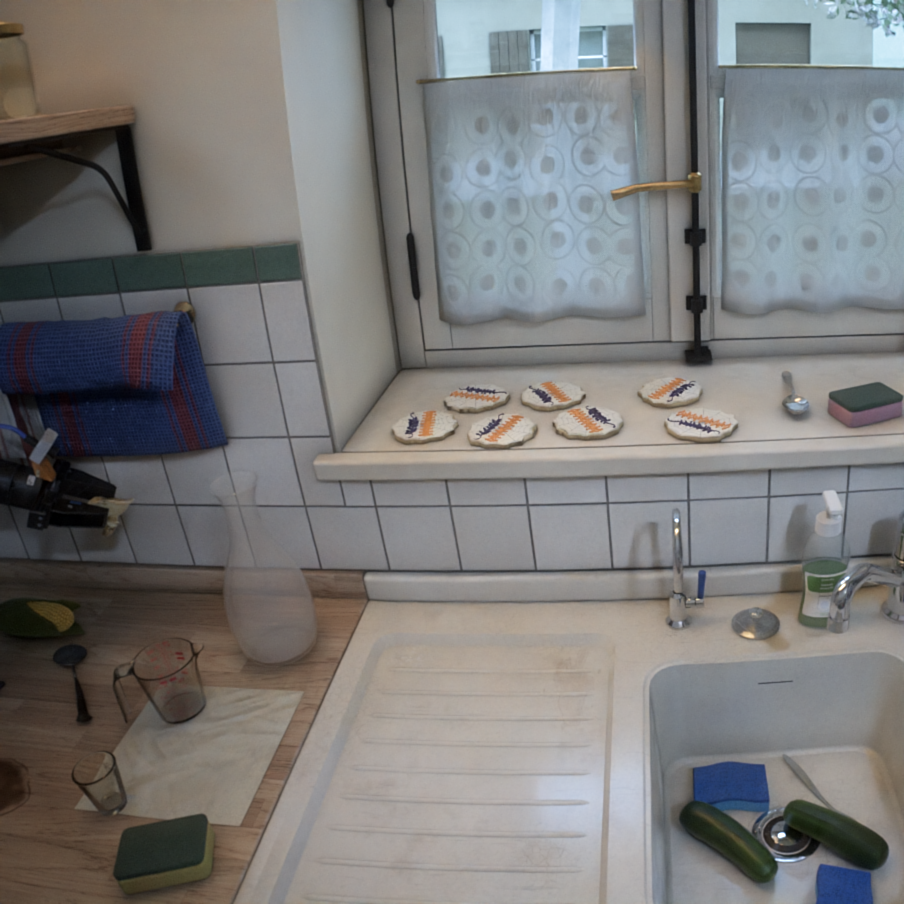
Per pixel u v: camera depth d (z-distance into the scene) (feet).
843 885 2.768
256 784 2.636
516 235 4.195
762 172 4.105
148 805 2.490
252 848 2.374
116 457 3.486
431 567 3.749
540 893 2.340
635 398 4.066
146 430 3.312
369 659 3.374
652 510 3.674
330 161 3.488
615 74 3.939
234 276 3.204
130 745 2.750
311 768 2.741
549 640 3.560
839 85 3.990
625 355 4.558
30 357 2.958
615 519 3.684
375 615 3.658
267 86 2.961
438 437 3.632
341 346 3.626
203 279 3.201
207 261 3.174
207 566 3.734
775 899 2.812
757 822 3.174
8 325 3.016
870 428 3.671
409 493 3.601
